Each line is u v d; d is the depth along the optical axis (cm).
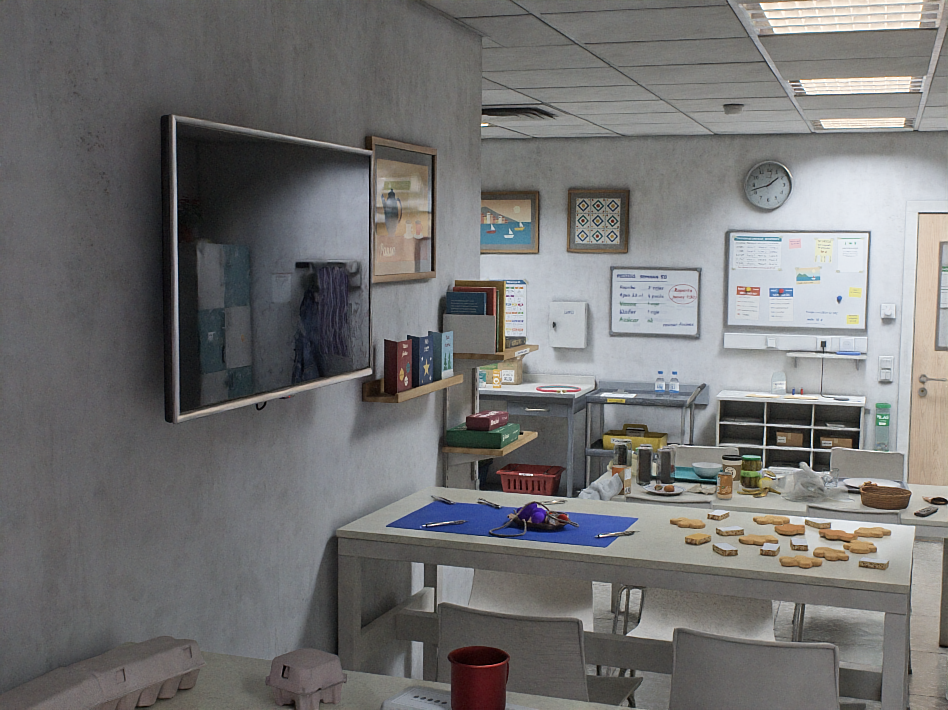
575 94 594.9
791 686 270.5
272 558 292.6
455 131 404.7
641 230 827.8
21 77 201.8
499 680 177.9
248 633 282.7
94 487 224.9
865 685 307.5
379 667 359.2
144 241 237.1
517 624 288.0
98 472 225.9
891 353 786.0
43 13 206.4
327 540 321.7
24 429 205.8
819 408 800.0
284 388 270.7
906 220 775.5
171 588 250.9
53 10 208.9
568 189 840.5
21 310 204.0
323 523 319.0
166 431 246.9
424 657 380.6
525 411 805.9
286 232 269.5
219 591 269.4
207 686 208.5
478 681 176.6
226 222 244.8
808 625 614.6
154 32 237.7
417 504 353.9
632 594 666.0
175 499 251.1
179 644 205.2
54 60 209.6
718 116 691.1
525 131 796.4
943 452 781.6
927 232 773.4
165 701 201.6
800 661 269.2
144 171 236.2
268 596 291.4
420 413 383.6
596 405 847.3
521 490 823.8
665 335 827.4
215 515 266.5
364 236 309.9
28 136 204.0
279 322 267.9
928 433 783.3
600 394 823.9
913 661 562.9
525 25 405.9
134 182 233.2
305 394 306.2
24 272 204.3
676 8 375.3
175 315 227.8
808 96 594.8
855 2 369.9
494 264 861.0
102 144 223.3
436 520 333.2
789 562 289.3
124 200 230.4
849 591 279.3
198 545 260.3
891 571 285.9
